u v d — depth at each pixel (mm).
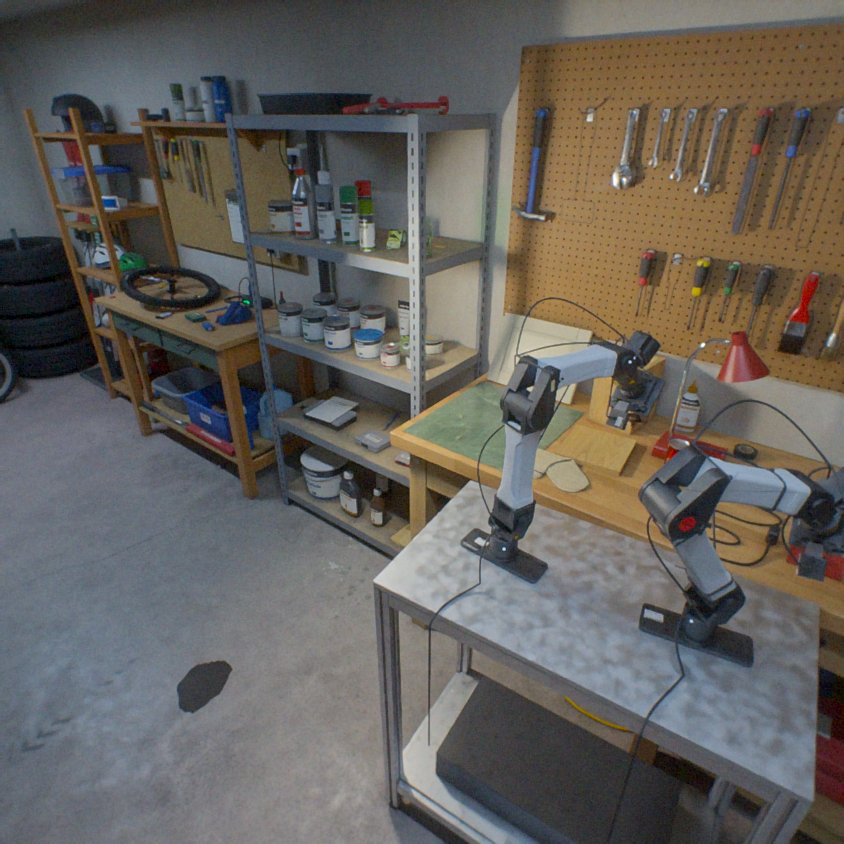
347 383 2905
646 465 1633
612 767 1494
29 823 1608
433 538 1335
